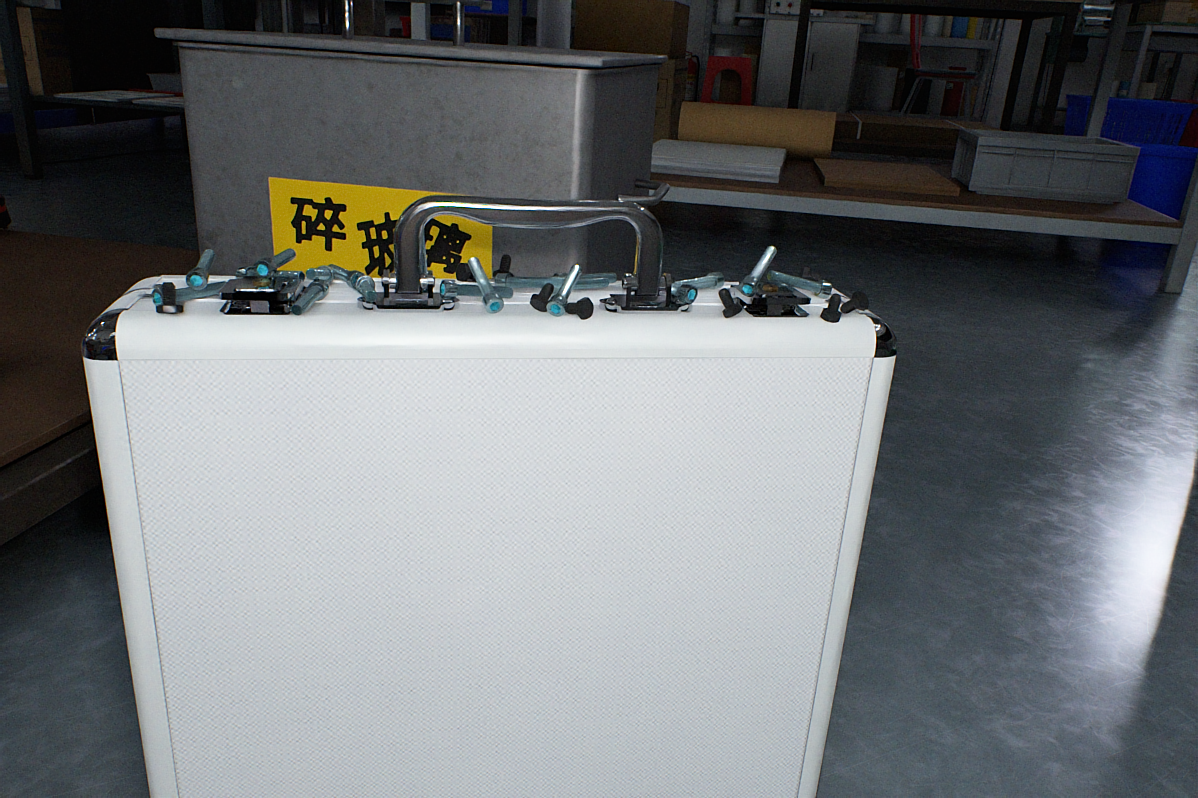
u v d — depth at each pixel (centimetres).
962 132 268.9
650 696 53.7
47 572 87.7
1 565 88.4
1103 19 766.5
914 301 205.3
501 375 44.8
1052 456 127.8
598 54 80.8
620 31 426.7
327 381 43.4
